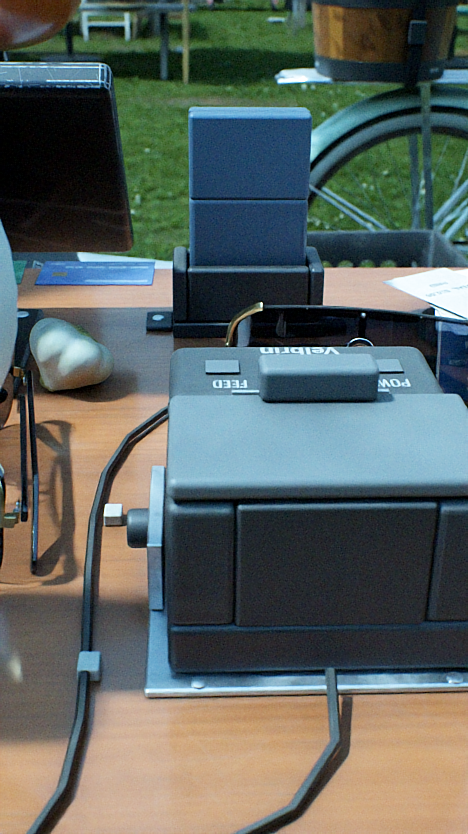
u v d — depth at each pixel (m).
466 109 2.042
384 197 3.928
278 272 0.620
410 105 2.017
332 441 0.338
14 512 0.388
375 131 2.049
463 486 0.318
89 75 0.478
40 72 0.477
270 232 0.620
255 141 0.594
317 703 0.342
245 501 0.319
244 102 5.987
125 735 0.328
